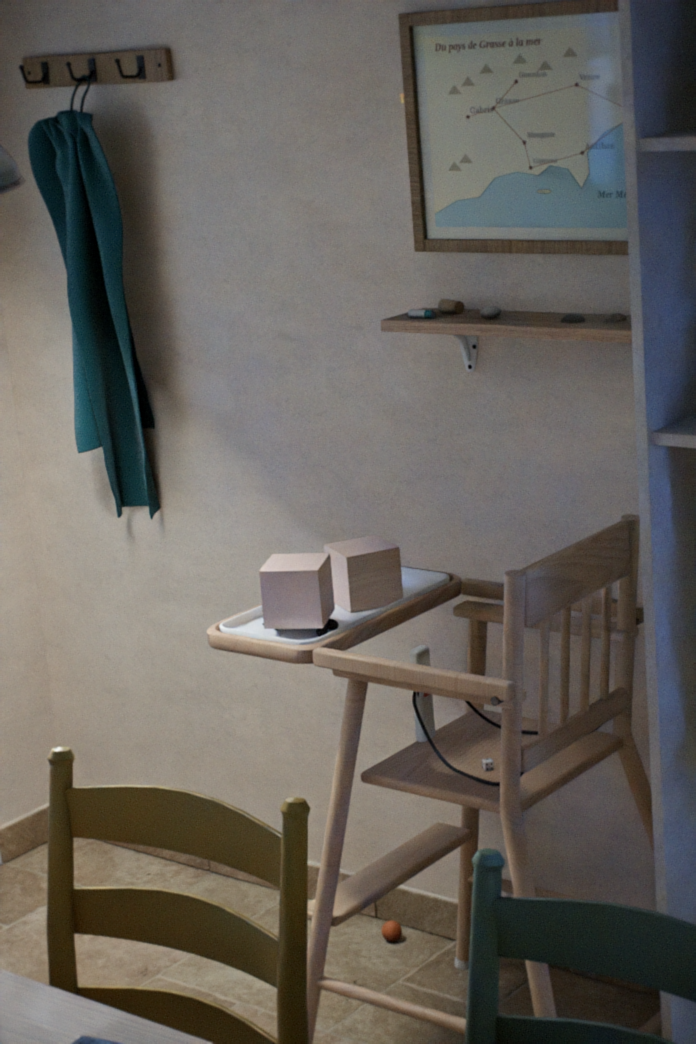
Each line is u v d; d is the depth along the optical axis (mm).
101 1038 1970
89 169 3740
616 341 3060
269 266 3634
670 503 2770
